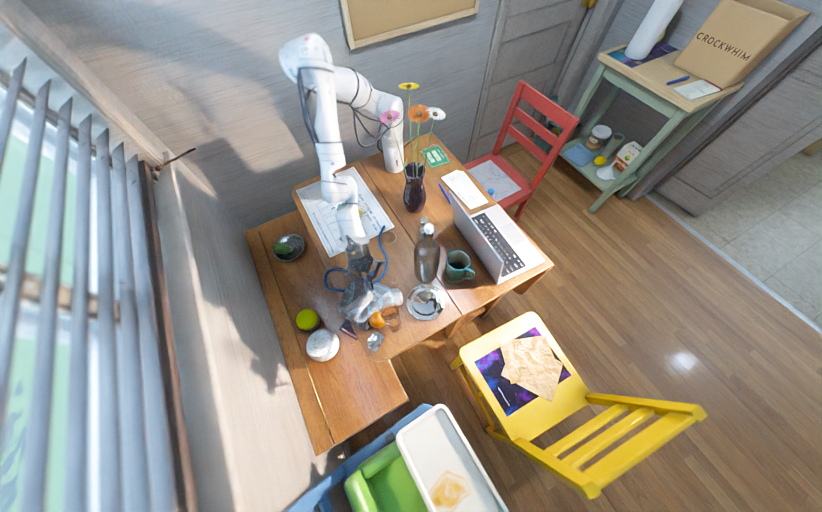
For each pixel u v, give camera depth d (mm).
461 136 1858
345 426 1034
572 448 1366
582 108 1759
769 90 1438
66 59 737
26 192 501
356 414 1052
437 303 952
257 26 925
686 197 1979
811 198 2073
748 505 1251
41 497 322
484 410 1282
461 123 1760
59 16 722
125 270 629
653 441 651
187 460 518
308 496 718
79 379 432
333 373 1124
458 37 1299
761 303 1696
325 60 633
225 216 1324
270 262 1377
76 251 553
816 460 1324
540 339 1174
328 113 673
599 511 1252
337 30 1044
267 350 1044
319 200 1186
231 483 527
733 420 1408
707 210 1919
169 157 967
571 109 2196
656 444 643
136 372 519
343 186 758
